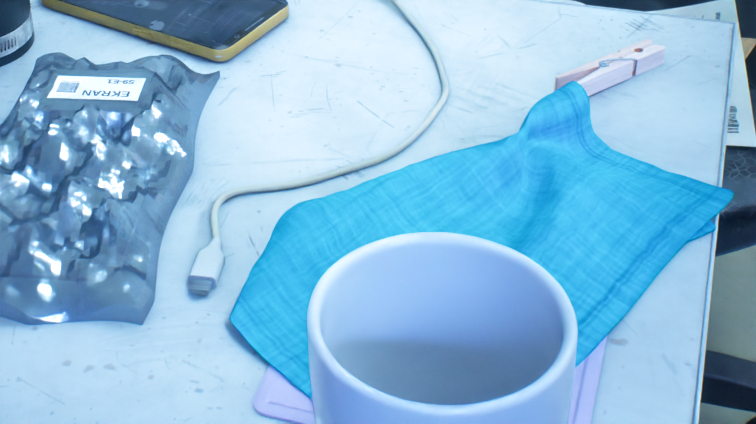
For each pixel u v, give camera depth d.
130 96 0.697
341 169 0.666
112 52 0.790
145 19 0.804
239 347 0.565
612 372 0.538
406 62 0.759
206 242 0.628
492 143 0.647
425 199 0.624
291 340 0.562
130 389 0.548
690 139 0.675
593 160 0.660
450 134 0.693
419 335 0.477
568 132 0.663
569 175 0.629
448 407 0.390
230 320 0.580
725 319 1.636
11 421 0.536
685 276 0.586
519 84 0.731
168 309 0.589
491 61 0.754
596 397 0.527
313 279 0.588
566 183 0.623
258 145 0.696
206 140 0.703
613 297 0.571
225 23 0.792
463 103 0.718
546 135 0.660
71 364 0.563
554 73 0.738
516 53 0.760
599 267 0.586
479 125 0.699
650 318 0.564
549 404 0.401
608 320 0.559
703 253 0.598
